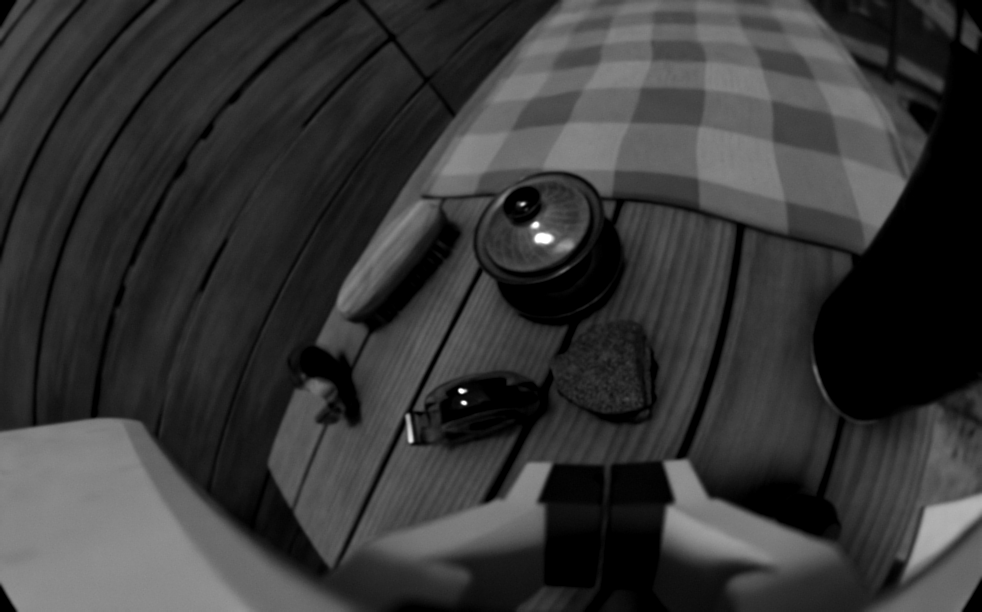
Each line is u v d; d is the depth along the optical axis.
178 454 0.345
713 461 0.153
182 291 0.337
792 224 0.171
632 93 0.310
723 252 0.201
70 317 0.176
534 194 0.204
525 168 0.335
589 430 0.203
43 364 0.128
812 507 0.080
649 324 0.212
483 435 0.239
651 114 0.283
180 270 0.329
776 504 0.108
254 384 0.464
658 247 0.231
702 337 0.189
